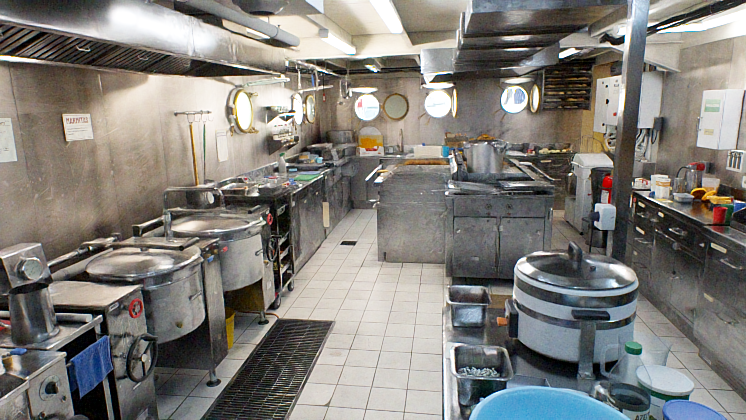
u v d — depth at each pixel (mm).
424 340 3475
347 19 4159
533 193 4265
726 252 2796
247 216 3218
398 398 2797
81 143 2799
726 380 2833
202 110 4185
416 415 2641
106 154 3007
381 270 4972
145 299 2240
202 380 3036
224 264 3007
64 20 1435
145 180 3402
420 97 7995
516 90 8784
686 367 3052
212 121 4384
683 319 3381
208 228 2965
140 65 2960
